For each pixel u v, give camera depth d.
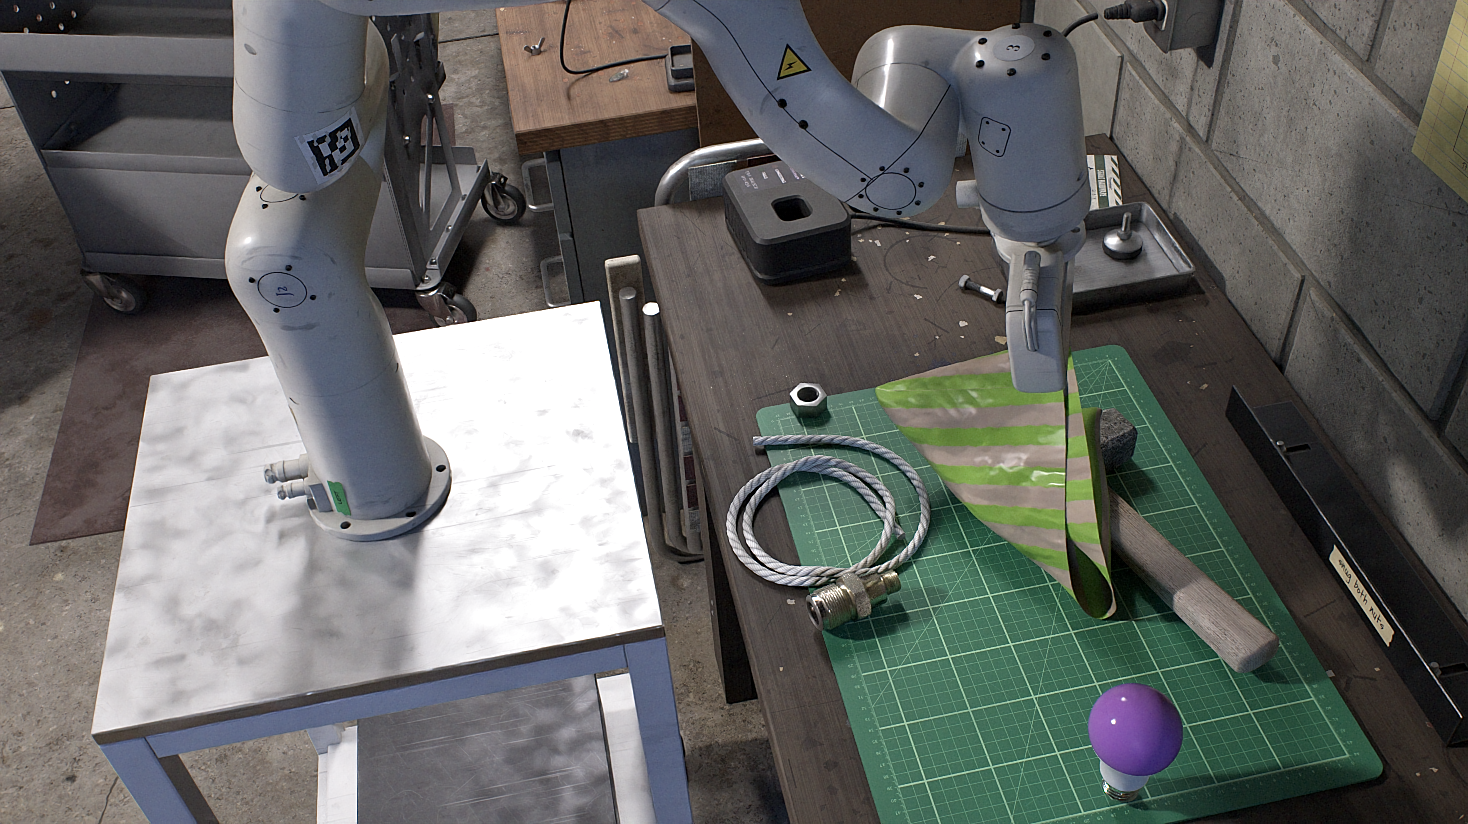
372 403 1.102
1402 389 1.126
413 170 2.502
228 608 1.131
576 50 1.882
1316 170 1.184
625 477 1.212
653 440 1.963
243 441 1.273
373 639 1.100
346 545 1.174
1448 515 1.086
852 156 0.854
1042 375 0.956
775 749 1.040
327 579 1.148
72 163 2.479
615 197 1.851
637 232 1.896
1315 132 1.176
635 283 1.737
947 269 1.433
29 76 2.385
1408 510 1.139
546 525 1.177
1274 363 1.316
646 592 1.119
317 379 1.067
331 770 1.716
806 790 1.009
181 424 1.294
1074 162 0.909
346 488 1.154
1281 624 1.086
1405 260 1.082
